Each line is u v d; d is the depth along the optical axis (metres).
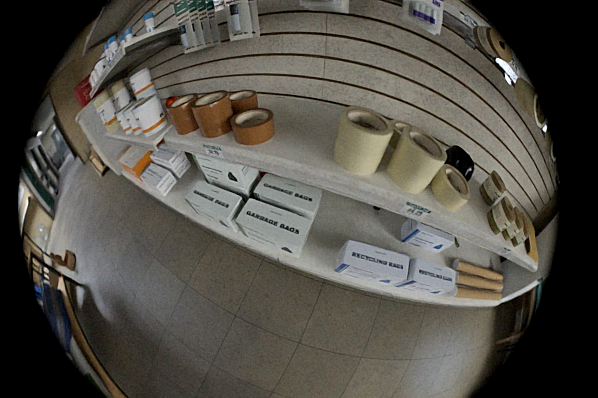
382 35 0.240
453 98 0.261
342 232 0.643
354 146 0.272
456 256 0.527
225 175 0.589
